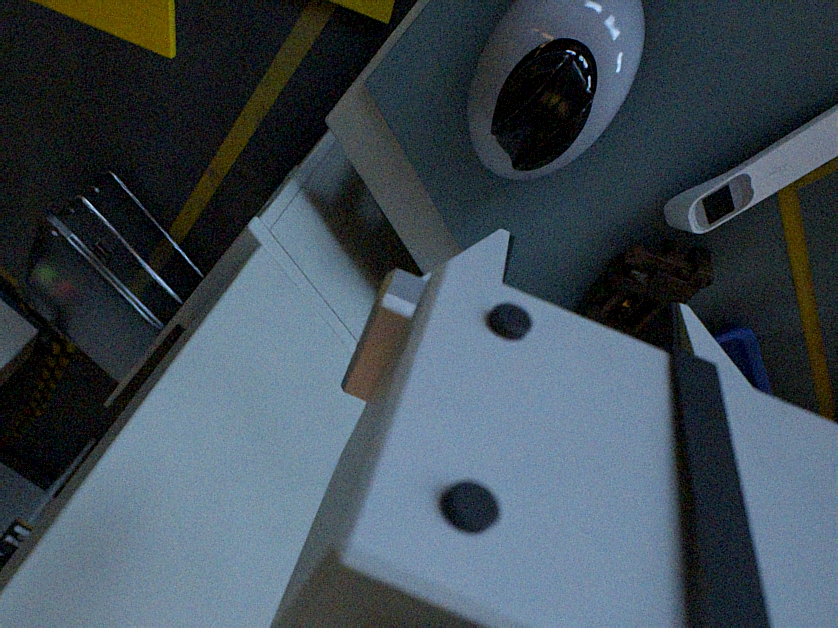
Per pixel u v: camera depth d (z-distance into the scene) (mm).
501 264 104
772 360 534
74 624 337
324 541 53
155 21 476
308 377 546
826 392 539
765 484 57
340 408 576
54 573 333
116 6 478
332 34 986
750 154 410
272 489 482
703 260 462
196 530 415
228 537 436
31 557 326
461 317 62
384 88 465
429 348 58
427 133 482
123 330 1508
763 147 403
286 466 500
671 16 365
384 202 552
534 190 487
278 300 533
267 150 1215
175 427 418
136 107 1248
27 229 1736
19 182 1580
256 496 466
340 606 54
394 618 50
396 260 724
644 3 365
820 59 356
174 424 417
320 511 90
